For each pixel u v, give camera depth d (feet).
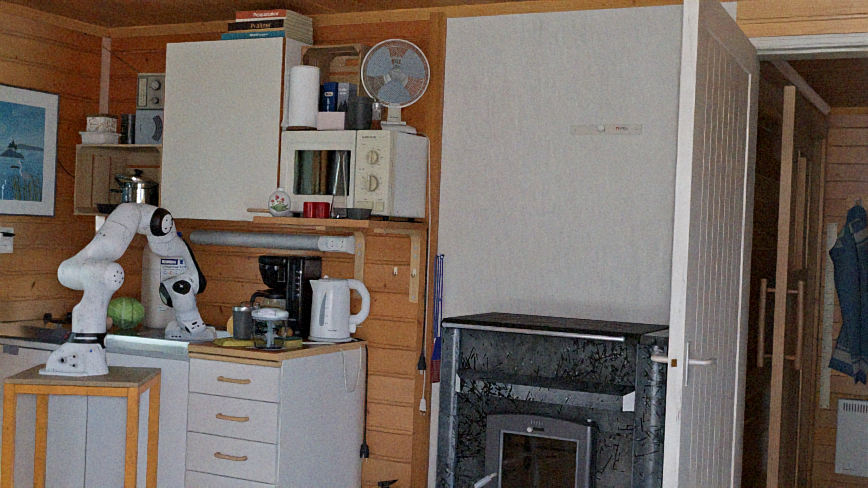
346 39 14.185
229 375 12.544
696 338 9.308
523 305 13.026
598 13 12.633
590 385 11.129
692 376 9.212
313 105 13.262
